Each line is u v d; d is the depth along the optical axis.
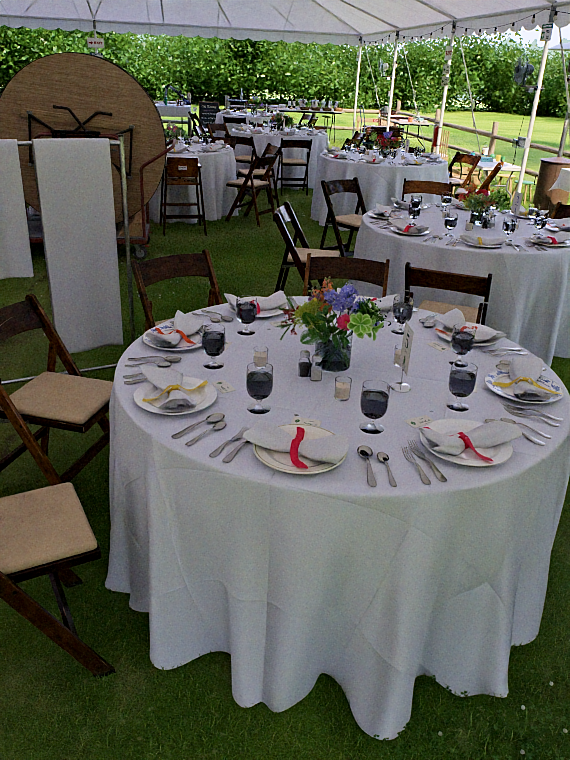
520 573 2.079
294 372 2.221
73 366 2.835
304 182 9.862
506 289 3.958
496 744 1.843
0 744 1.780
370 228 4.363
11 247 3.349
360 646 1.811
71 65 5.660
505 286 3.955
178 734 1.829
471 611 1.851
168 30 14.860
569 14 7.020
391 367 2.293
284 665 1.817
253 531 1.702
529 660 2.115
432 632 1.926
